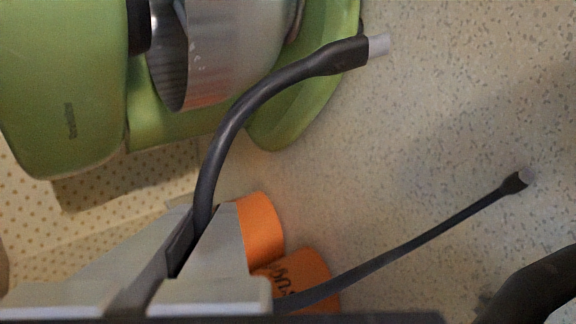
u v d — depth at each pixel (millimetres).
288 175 614
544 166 279
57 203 860
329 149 503
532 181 289
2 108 326
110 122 415
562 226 277
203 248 114
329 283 207
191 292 85
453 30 318
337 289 210
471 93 316
